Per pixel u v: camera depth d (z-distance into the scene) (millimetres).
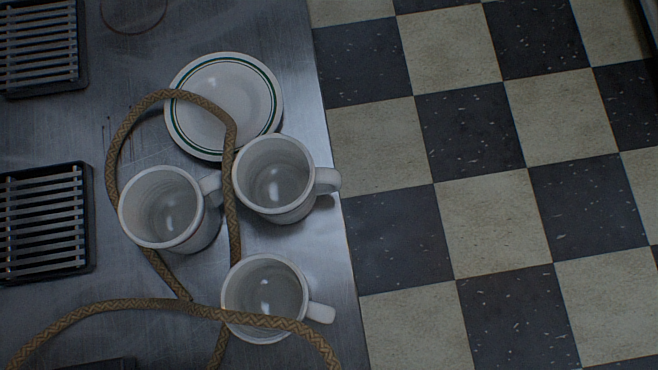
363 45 1609
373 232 1453
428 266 1427
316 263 538
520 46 1606
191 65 579
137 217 492
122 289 532
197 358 514
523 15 1634
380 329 1384
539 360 1361
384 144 1522
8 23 596
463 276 1420
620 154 1511
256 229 548
